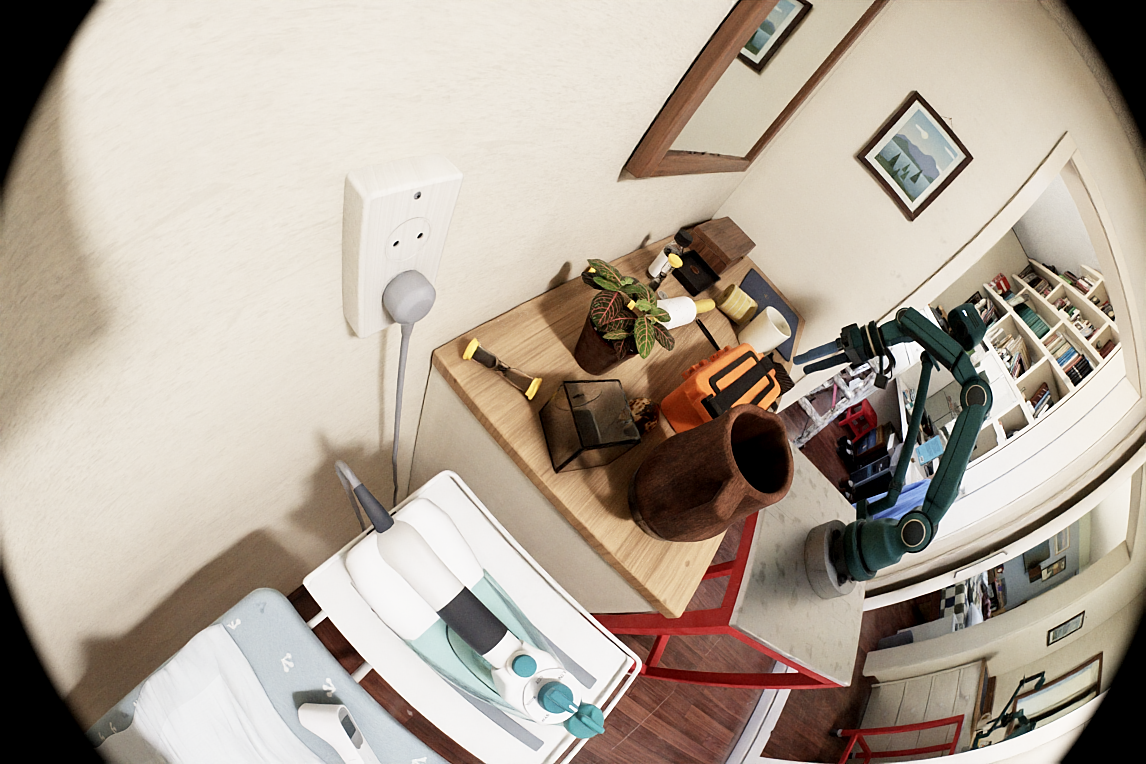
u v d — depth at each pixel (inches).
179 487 7.67
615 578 17.73
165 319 4.71
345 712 8.25
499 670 8.36
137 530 6.01
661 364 24.51
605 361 19.72
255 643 8.10
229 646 7.27
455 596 8.75
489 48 6.52
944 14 12.28
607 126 12.85
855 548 19.04
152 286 3.97
